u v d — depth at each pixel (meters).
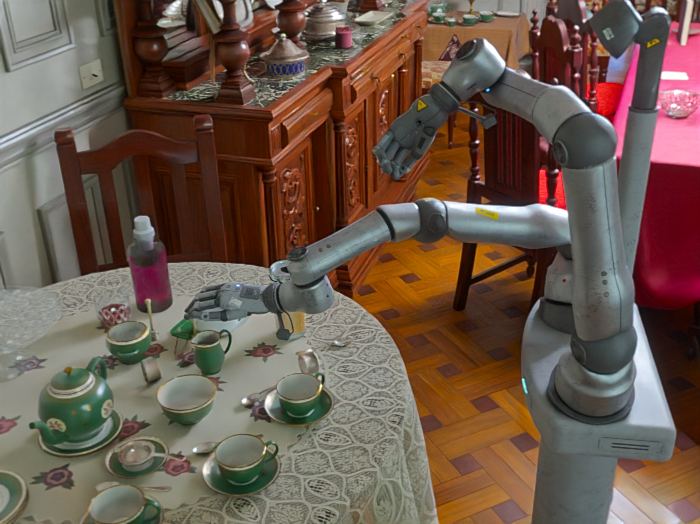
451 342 3.231
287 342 1.898
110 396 1.591
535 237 1.744
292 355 1.851
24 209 2.371
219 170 2.716
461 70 1.462
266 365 1.819
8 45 2.216
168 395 1.671
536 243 1.753
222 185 2.740
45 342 1.925
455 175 4.787
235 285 1.710
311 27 3.320
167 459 1.553
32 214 2.406
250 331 1.945
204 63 2.846
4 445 1.603
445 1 6.223
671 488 2.498
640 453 1.521
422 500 1.921
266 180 2.699
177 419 1.607
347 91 3.066
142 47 2.608
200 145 2.441
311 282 1.626
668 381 2.974
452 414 2.834
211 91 2.732
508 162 2.999
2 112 2.238
